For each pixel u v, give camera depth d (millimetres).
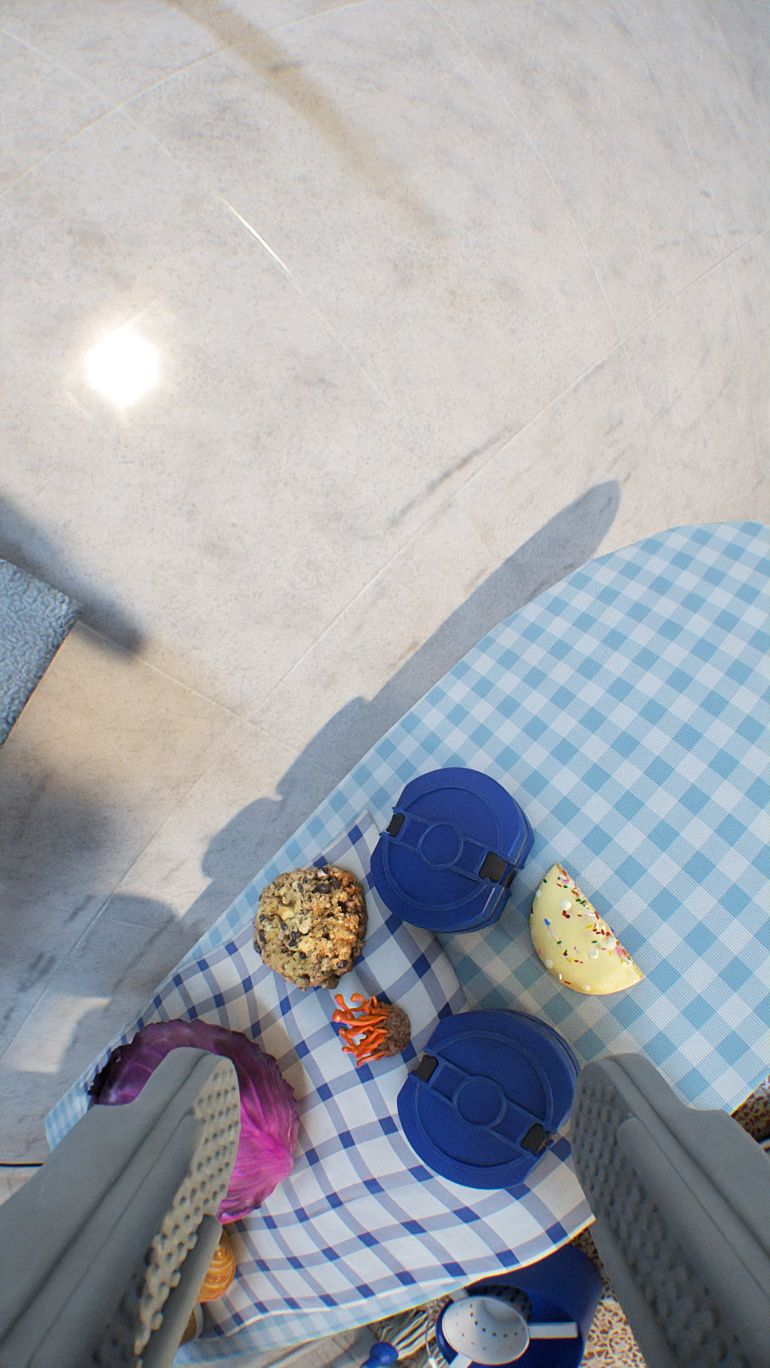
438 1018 322
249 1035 397
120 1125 55
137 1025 478
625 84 151
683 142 207
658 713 319
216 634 357
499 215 238
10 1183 687
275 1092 303
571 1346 586
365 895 390
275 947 367
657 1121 59
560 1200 233
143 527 282
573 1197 230
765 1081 753
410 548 399
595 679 353
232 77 107
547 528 461
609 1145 68
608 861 304
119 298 187
